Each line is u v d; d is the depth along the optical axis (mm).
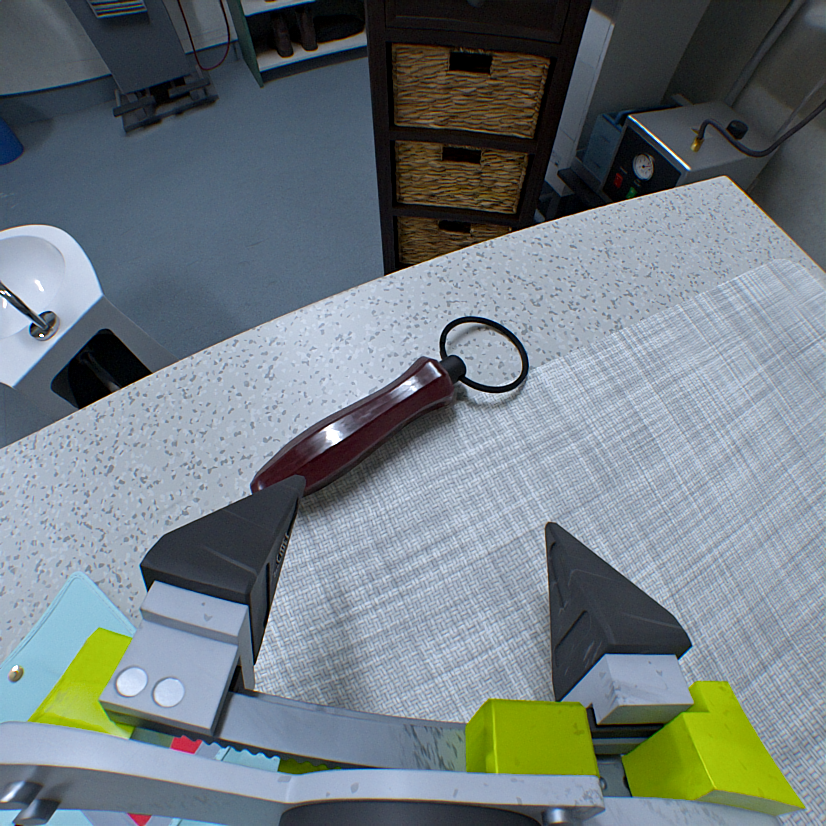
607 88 950
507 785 63
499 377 233
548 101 724
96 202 1584
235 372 233
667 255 273
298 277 1390
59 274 1066
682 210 294
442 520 202
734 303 257
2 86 1726
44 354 832
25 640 172
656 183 897
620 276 263
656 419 222
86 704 74
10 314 1032
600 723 89
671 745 84
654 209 292
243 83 1941
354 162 1630
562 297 255
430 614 185
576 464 212
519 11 589
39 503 201
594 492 207
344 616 184
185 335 1304
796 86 856
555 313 250
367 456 204
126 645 87
